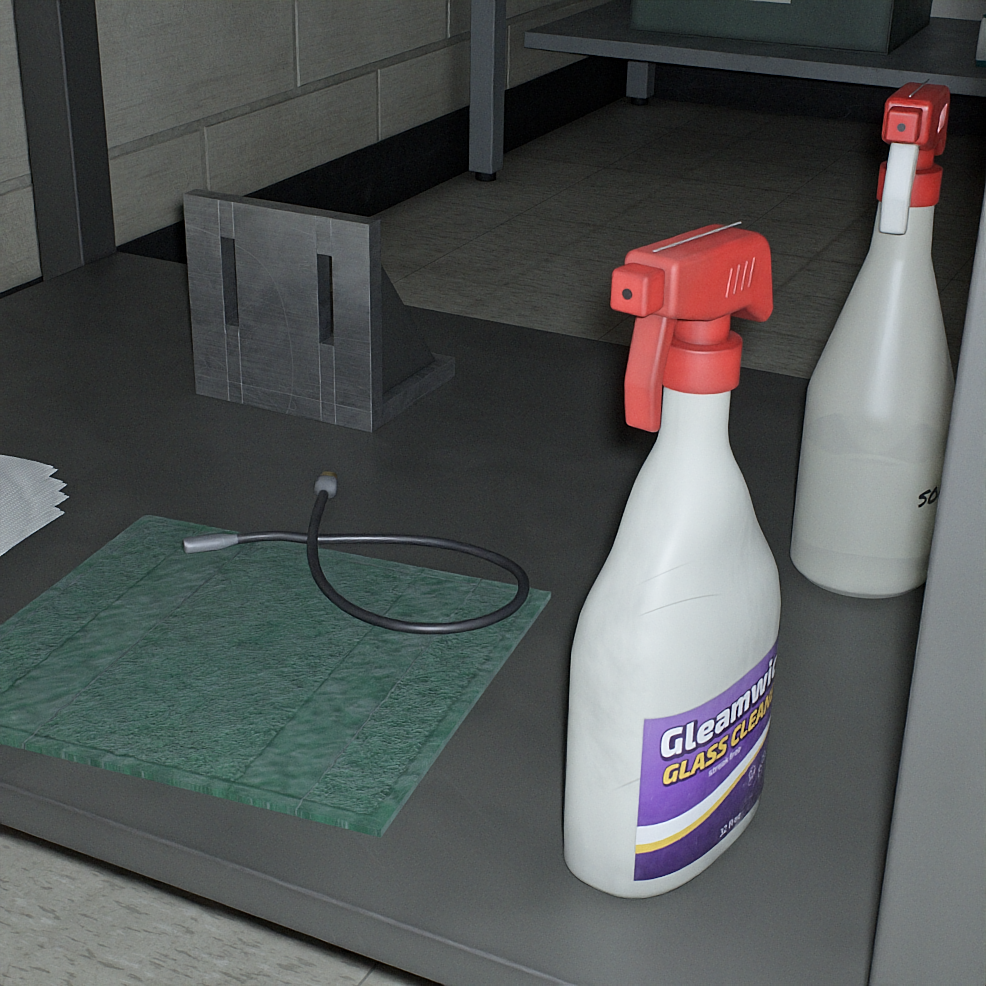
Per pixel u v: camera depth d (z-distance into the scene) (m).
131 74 1.829
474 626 0.924
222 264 1.192
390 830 0.768
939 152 0.925
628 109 3.006
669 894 0.731
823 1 2.472
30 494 1.033
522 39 2.680
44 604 0.946
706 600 0.682
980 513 0.522
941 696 0.553
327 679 0.878
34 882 1.018
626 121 2.918
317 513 1.040
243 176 2.059
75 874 1.026
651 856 0.712
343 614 0.941
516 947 0.698
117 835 0.772
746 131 2.864
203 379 1.239
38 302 1.429
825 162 2.676
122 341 1.346
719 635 0.688
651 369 0.633
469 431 1.193
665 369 0.666
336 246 1.141
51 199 1.514
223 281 1.197
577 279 2.109
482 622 0.926
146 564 0.991
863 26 2.462
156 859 0.766
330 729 0.835
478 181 2.535
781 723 0.856
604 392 1.265
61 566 0.996
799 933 0.709
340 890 0.729
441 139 2.492
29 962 0.955
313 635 0.919
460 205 2.412
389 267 2.140
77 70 1.466
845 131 2.875
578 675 0.693
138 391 1.250
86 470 1.121
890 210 0.873
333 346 1.174
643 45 2.524
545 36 2.590
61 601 0.949
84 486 1.098
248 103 2.042
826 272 2.153
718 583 0.687
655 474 0.683
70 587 0.964
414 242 2.242
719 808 0.731
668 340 0.633
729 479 0.682
